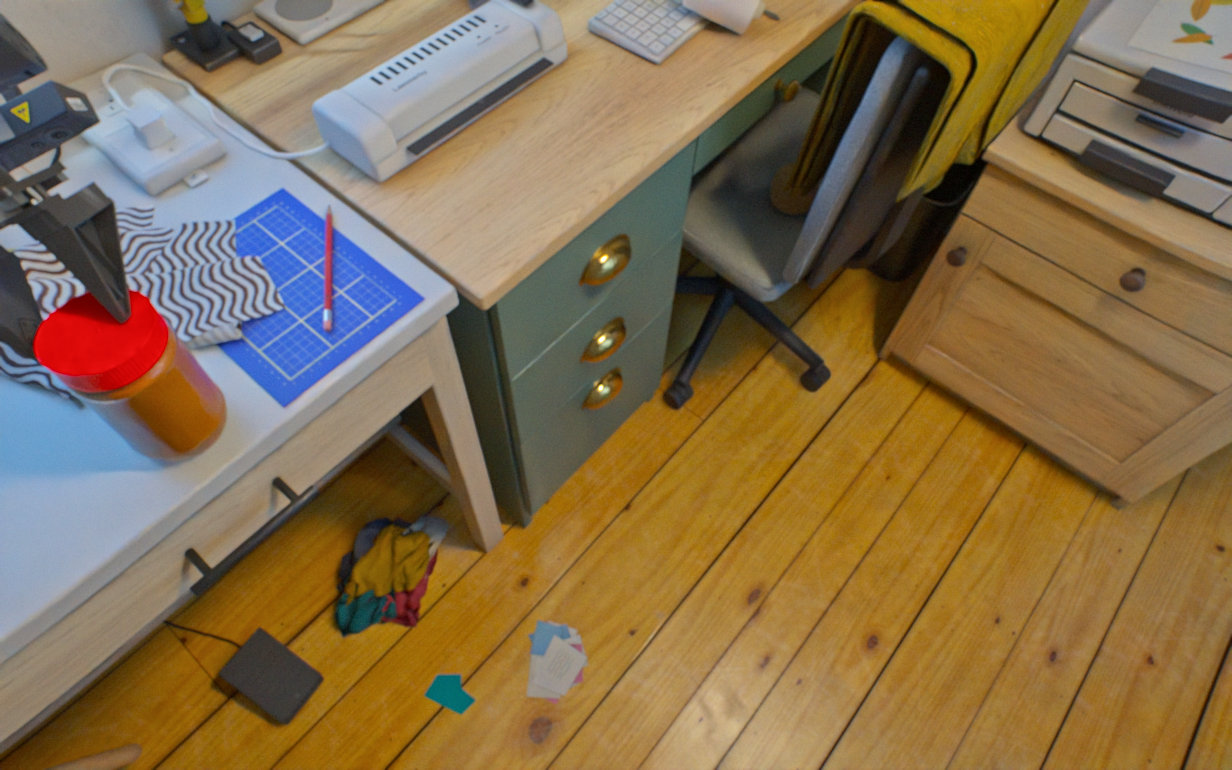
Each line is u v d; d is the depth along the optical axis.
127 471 0.674
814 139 1.000
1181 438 1.292
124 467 0.676
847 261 1.308
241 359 0.737
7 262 0.592
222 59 0.993
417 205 0.876
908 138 0.945
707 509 1.490
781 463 1.548
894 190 1.102
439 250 0.841
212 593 1.378
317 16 1.040
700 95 0.996
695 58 1.037
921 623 1.384
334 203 0.853
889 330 1.737
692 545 1.450
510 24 0.956
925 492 1.523
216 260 0.798
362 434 0.839
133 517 0.652
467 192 0.890
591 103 0.981
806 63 1.165
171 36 1.033
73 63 0.967
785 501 1.504
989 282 1.357
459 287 0.829
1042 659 1.356
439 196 0.885
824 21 1.097
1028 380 1.440
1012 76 0.999
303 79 0.990
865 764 1.258
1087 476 1.537
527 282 0.887
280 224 0.831
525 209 0.878
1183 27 1.060
